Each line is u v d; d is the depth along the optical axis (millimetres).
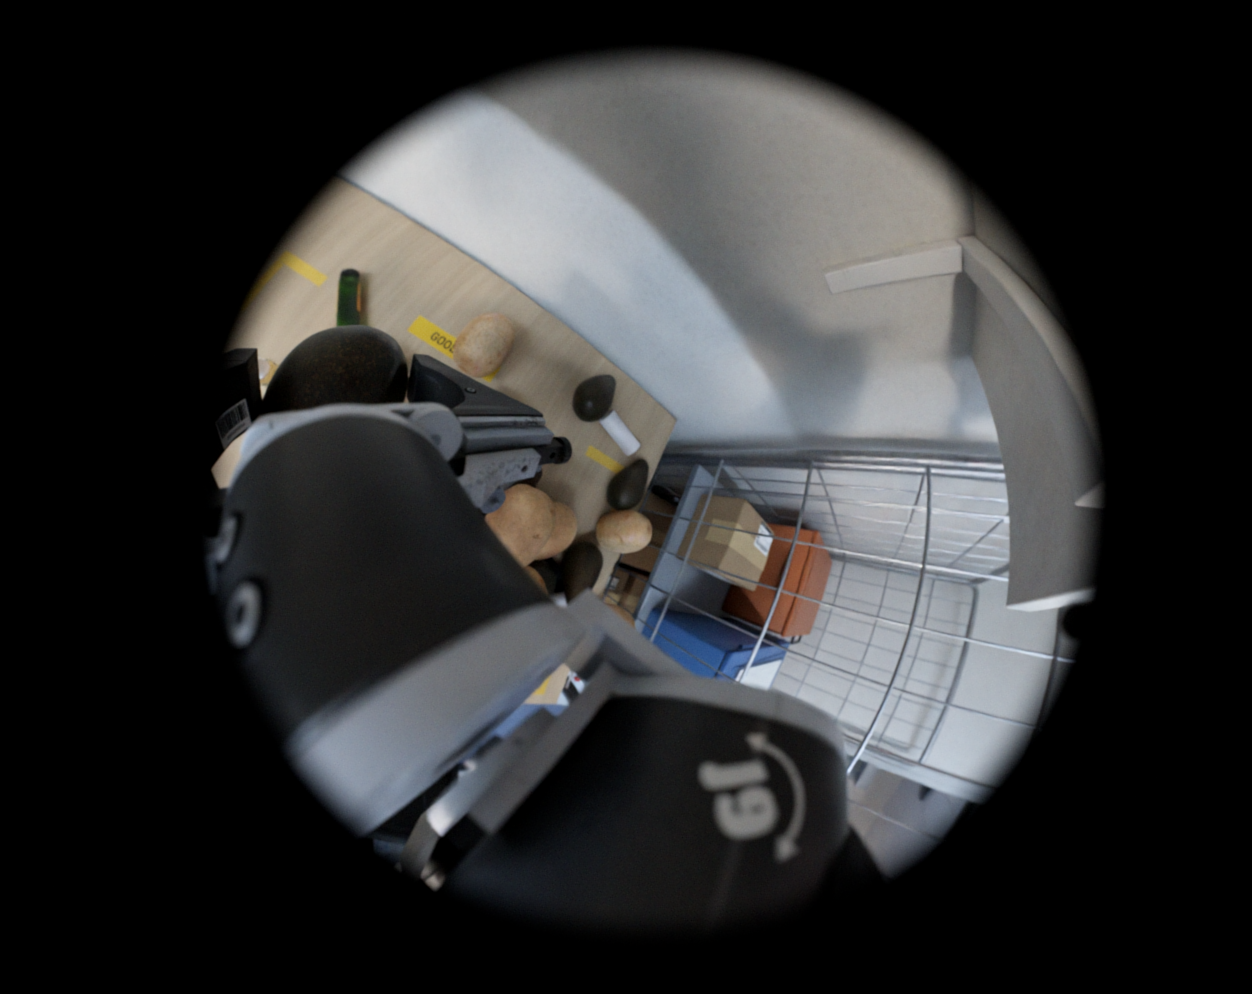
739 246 171
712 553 488
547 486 382
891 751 388
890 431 287
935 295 103
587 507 430
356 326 52
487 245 221
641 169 116
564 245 219
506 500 234
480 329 227
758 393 376
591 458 427
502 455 78
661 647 453
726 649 372
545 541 260
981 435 171
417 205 132
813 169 74
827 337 223
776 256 165
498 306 286
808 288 181
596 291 289
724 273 208
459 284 238
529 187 138
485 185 128
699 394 446
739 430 501
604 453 442
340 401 50
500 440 78
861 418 303
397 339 202
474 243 216
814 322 215
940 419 207
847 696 584
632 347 388
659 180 125
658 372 430
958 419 185
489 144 80
